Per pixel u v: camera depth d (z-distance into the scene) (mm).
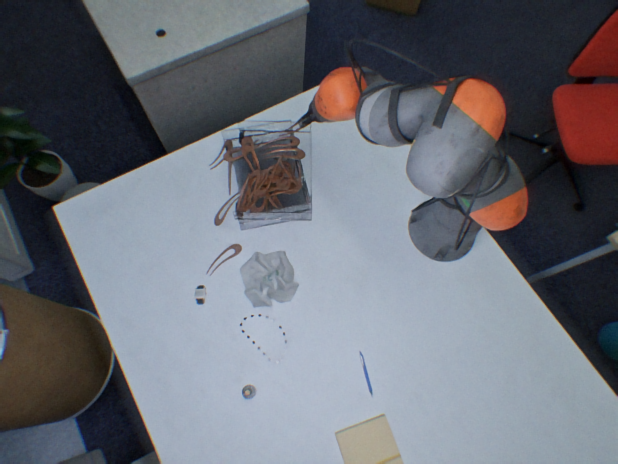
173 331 1336
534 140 2586
